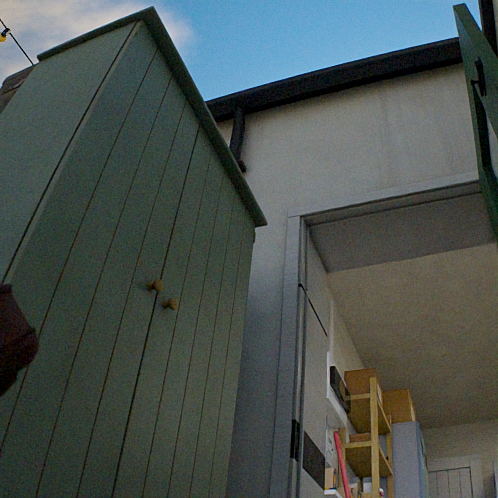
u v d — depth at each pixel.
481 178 2.017
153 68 1.469
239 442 1.797
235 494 1.671
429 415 4.684
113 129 1.217
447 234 2.387
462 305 3.393
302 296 2.142
